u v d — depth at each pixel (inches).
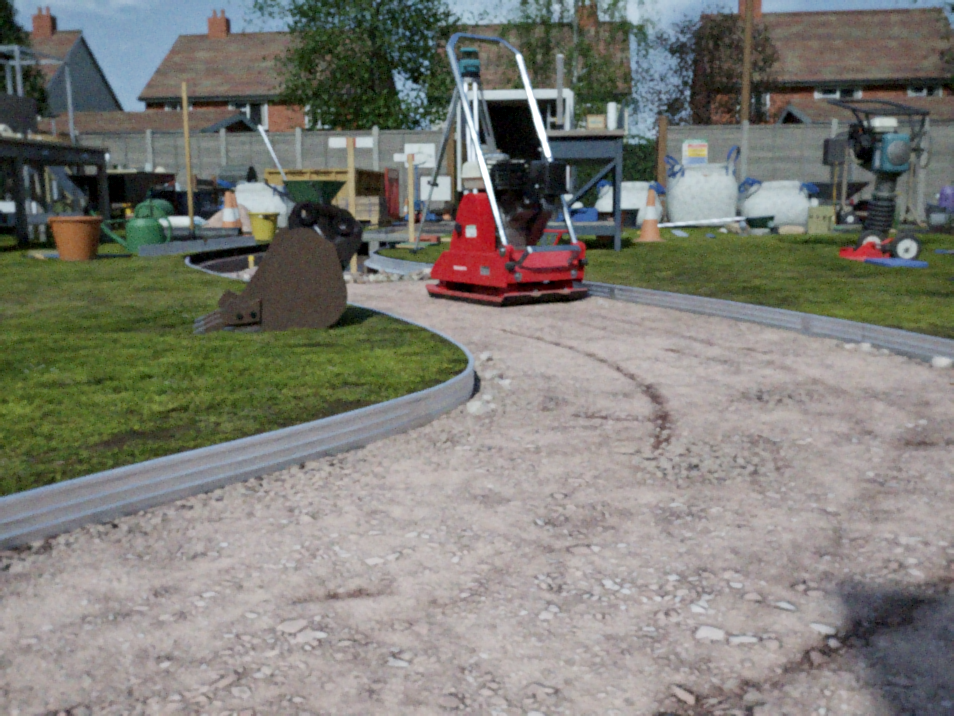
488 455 58.36
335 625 35.02
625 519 46.85
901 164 225.53
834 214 523.60
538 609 36.25
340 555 42.10
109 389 67.98
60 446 51.75
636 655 32.63
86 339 93.53
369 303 149.12
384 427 62.48
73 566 40.70
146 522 46.22
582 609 36.25
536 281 155.75
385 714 28.88
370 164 732.23
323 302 99.60
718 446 60.79
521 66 154.73
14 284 157.35
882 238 222.77
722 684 30.92
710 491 51.17
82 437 54.13
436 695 29.98
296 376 72.34
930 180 682.06
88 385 69.56
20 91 333.92
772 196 495.30
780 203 493.53
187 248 268.83
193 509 48.44
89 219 222.92
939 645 33.29
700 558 41.34
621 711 29.08
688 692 30.46
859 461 56.95
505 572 40.21
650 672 31.36
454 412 69.82
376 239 374.38
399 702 29.55
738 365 90.34
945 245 273.41
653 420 68.27
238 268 285.47
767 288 141.20
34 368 75.69
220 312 106.50
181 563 41.15
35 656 32.80
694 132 697.38
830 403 73.33
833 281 154.20
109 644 33.65
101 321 104.73
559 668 31.77
